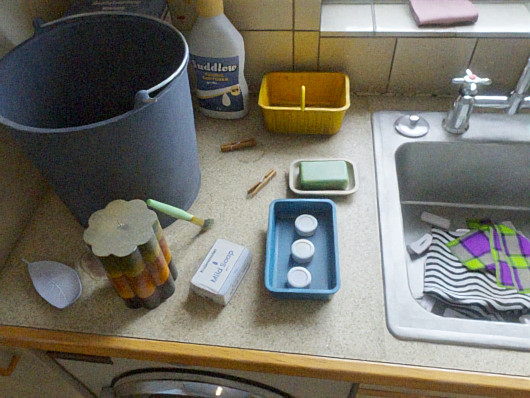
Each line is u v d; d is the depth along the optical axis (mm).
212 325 648
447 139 864
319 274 686
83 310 678
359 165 837
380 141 872
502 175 898
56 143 569
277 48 916
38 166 643
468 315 791
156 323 656
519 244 864
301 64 938
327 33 878
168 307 671
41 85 738
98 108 837
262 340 628
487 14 874
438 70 908
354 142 879
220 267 672
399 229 733
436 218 941
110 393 991
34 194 815
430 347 605
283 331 634
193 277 664
